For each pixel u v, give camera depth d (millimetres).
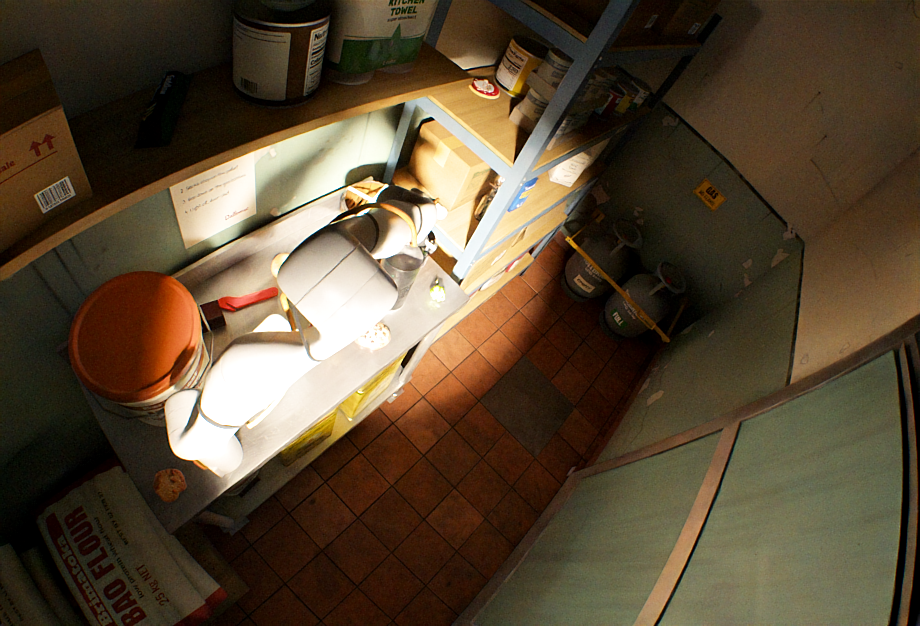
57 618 776
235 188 902
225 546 1383
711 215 2087
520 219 1463
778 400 1044
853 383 798
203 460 674
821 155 1524
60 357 762
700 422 1457
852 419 722
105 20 394
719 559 774
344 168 1189
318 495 1624
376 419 1882
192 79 579
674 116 1940
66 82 411
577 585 1151
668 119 1970
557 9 768
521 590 1390
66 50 375
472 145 1053
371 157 1249
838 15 1131
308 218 1185
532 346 2400
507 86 1178
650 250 2464
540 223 1919
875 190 1364
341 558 1525
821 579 499
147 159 476
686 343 2327
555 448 2119
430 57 849
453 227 1330
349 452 1763
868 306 974
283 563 1435
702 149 1934
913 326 684
